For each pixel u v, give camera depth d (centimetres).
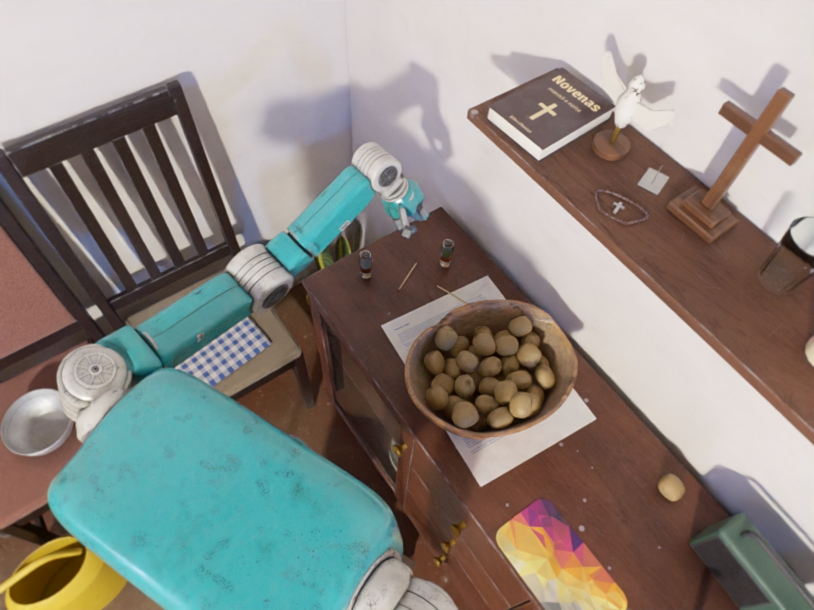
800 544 106.4
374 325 137.7
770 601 96.9
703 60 78.4
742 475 111.2
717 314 75.3
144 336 89.4
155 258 181.6
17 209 142.1
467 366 122.3
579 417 126.5
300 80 164.2
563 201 85.9
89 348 84.5
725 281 78.0
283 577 67.4
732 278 78.3
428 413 114.7
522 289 147.7
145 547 68.7
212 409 78.4
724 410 107.1
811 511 100.3
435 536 160.7
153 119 138.4
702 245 81.2
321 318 151.6
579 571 110.2
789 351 72.6
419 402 116.3
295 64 159.2
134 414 77.7
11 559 182.1
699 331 75.2
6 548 183.8
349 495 73.0
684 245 81.1
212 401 79.3
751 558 99.2
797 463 98.0
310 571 67.9
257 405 211.0
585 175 87.7
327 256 190.1
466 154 139.6
